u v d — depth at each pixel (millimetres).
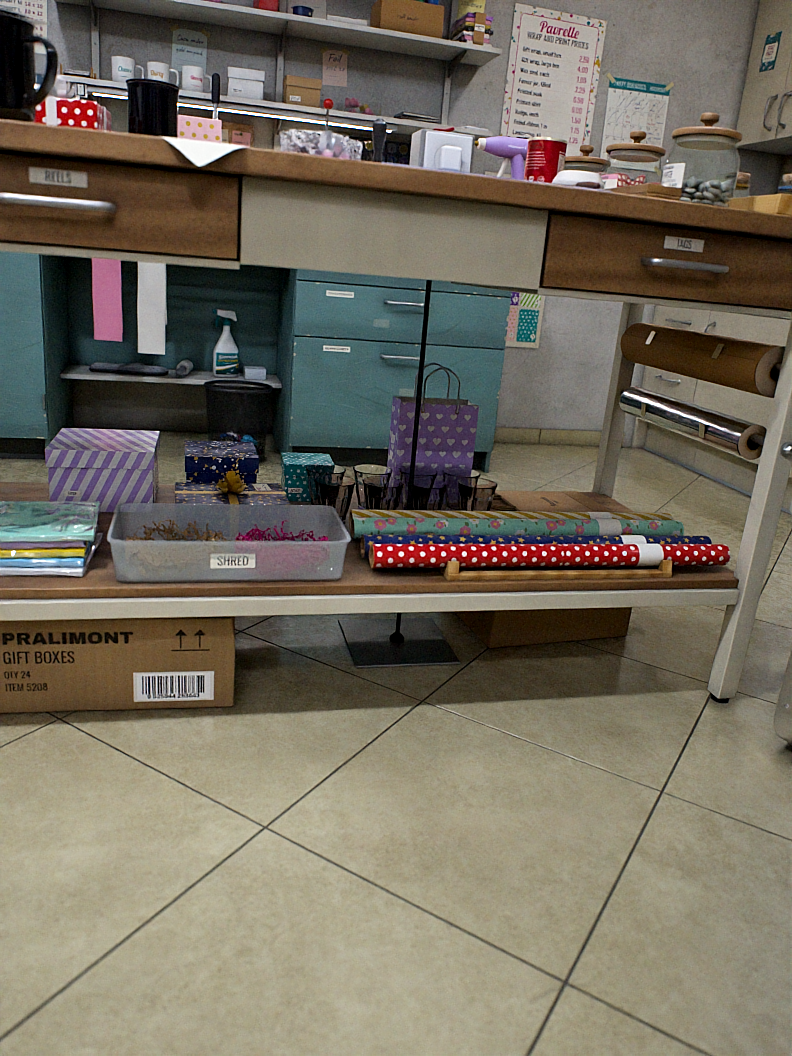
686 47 3511
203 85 2987
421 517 1575
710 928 1019
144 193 1056
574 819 1208
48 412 2807
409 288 2948
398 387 3058
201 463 1646
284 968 907
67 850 1053
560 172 1386
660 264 1221
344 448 3157
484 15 3062
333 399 3014
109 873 1022
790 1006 912
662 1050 846
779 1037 872
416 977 911
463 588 1385
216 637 1376
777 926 1031
